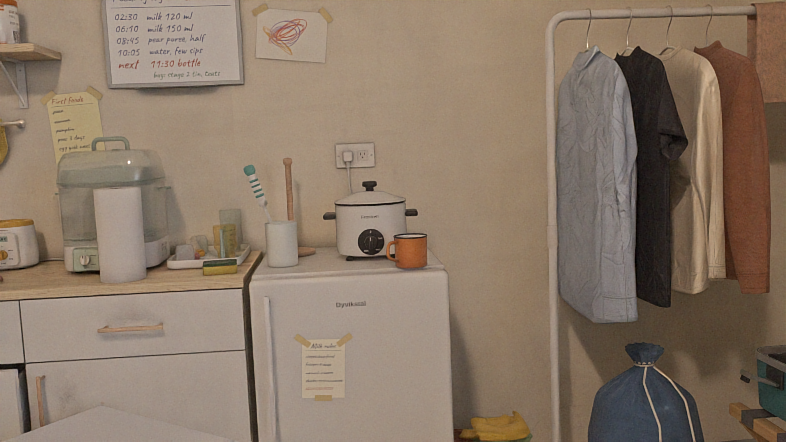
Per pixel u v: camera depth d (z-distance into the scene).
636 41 2.277
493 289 2.323
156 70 2.159
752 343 2.413
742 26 2.299
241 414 1.817
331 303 1.765
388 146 2.248
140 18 2.141
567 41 2.259
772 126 2.341
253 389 1.904
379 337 1.783
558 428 2.053
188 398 1.802
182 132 2.194
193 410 1.806
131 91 2.170
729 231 1.835
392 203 1.957
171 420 1.804
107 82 2.162
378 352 1.787
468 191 2.283
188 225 2.224
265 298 1.707
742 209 1.819
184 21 2.151
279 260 1.902
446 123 2.256
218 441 1.464
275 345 1.764
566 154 2.112
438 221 2.285
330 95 2.218
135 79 2.157
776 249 2.386
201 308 1.782
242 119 2.204
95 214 1.786
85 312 1.760
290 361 1.771
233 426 1.819
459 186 2.279
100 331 1.730
